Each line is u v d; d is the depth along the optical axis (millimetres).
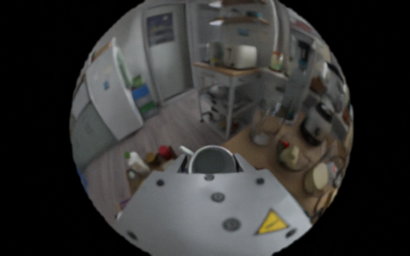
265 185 57
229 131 1023
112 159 1036
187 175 74
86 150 699
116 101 931
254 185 59
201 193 55
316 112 259
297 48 243
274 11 277
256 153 318
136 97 1318
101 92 695
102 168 880
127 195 723
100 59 424
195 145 1243
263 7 308
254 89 971
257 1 246
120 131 1169
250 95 1090
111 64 617
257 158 305
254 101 1013
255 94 958
